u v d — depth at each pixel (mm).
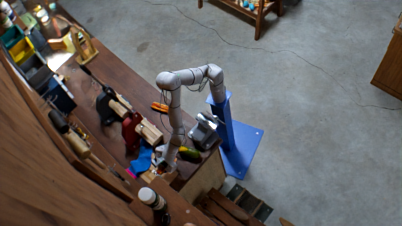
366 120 2949
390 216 2336
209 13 3841
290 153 2731
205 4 3945
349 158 2699
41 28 2429
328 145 2783
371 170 2619
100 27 3663
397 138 2819
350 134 2854
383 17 3888
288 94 3131
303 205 2425
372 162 2669
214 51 3459
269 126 2901
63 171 654
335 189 2513
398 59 2768
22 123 642
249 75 3267
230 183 2539
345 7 3979
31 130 684
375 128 2892
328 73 3305
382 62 2924
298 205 2425
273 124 2915
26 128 643
